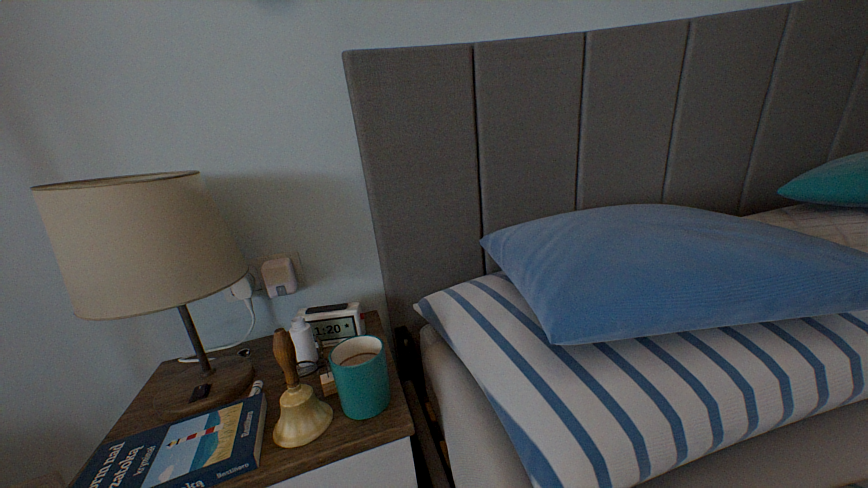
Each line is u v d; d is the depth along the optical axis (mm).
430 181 759
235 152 691
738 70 890
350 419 544
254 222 737
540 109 780
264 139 697
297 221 759
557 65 761
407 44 717
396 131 708
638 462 382
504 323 558
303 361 663
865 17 940
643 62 815
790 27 894
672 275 436
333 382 594
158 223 501
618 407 405
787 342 468
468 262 846
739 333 477
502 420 460
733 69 885
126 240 486
